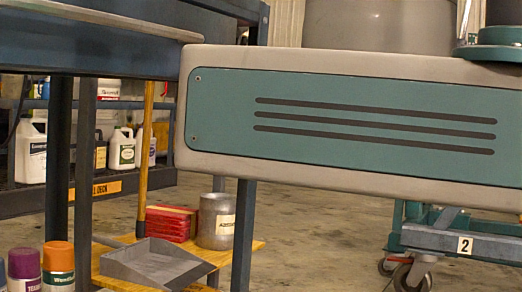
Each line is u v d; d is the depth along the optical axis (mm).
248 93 333
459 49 294
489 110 281
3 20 446
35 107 2938
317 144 319
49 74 975
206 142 346
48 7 442
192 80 347
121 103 3620
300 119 322
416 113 296
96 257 1487
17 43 464
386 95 302
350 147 312
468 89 285
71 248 1063
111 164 3829
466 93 285
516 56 262
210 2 765
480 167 285
